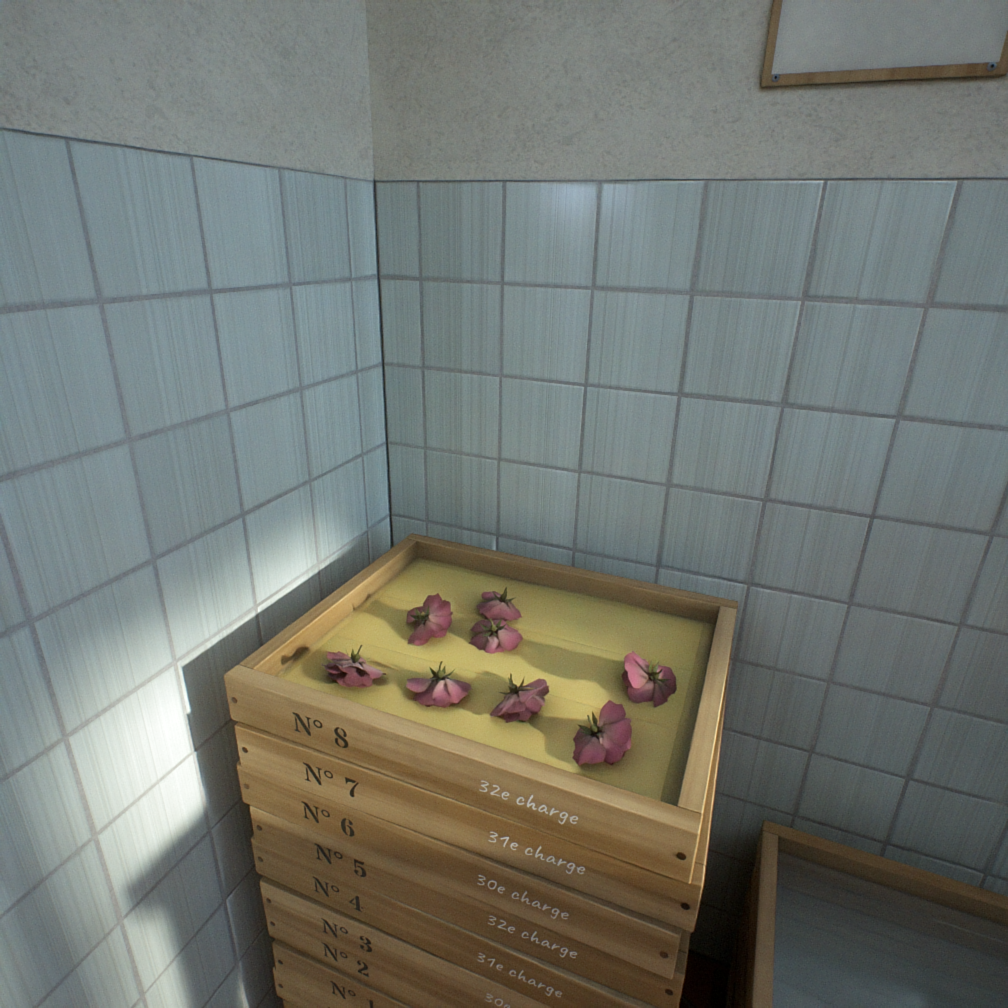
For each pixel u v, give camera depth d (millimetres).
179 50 616
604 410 922
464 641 814
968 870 959
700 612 874
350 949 785
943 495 798
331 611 833
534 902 629
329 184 844
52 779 618
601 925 605
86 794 657
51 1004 658
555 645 810
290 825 746
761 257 783
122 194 588
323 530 956
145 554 674
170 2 600
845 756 969
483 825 625
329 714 656
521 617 868
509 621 859
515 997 698
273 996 1038
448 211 906
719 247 796
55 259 543
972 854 947
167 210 632
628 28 752
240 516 795
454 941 706
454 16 816
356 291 935
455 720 682
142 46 582
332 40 805
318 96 798
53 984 657
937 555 825
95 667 642
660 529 954
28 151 511
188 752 777
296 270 813
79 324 571
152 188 614
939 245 715
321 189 831
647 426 907
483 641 801
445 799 632
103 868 692
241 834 896
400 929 737
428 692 707
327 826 719
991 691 858
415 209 923
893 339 761
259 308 766
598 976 643
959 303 726
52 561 583
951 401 761
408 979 770
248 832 909
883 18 661
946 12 642
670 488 926
